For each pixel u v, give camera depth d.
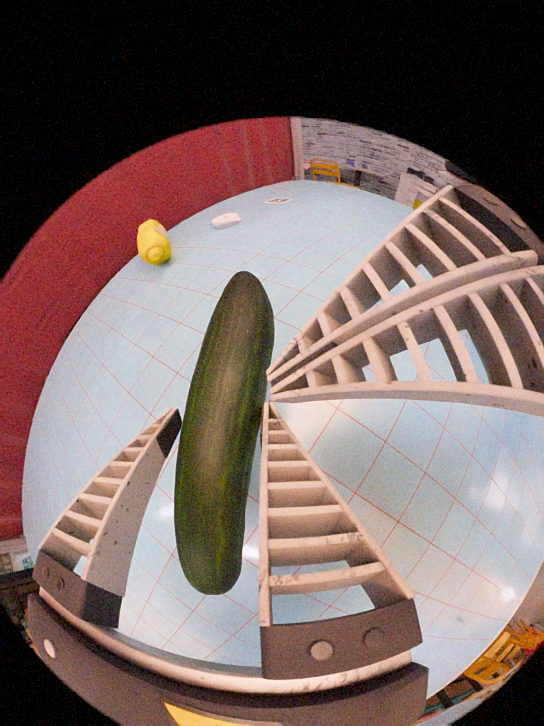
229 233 0.233
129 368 0.203
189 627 0.159
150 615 0.162
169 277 0.223
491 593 0.129
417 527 0.160
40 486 0.201
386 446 0.172
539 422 0.153
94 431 0.197
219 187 0.223
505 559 0.136
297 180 0.303
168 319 0.208
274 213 0.240
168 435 0.082
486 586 0.134
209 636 0.156
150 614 0.162
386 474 0.169
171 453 0.184
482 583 0.137
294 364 0.053
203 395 0.080
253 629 0.156
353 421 0.177
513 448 0.157
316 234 0.218
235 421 0.082
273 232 0.224
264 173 0.231
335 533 0.055
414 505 0.164
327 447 0.176
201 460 0.079
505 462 0.157
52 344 0.211
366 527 0.165
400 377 0.179
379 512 0.166
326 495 0.055
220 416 0.080
